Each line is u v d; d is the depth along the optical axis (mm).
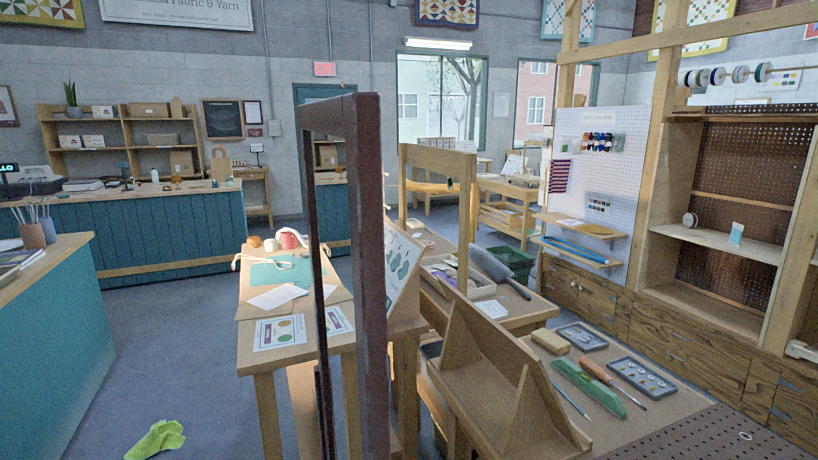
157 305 3396
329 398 863
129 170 5195
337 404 751
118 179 4870
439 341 1895
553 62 7497
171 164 5147
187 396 2283
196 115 5284
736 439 847
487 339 952
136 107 4815
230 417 2121
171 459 1862
